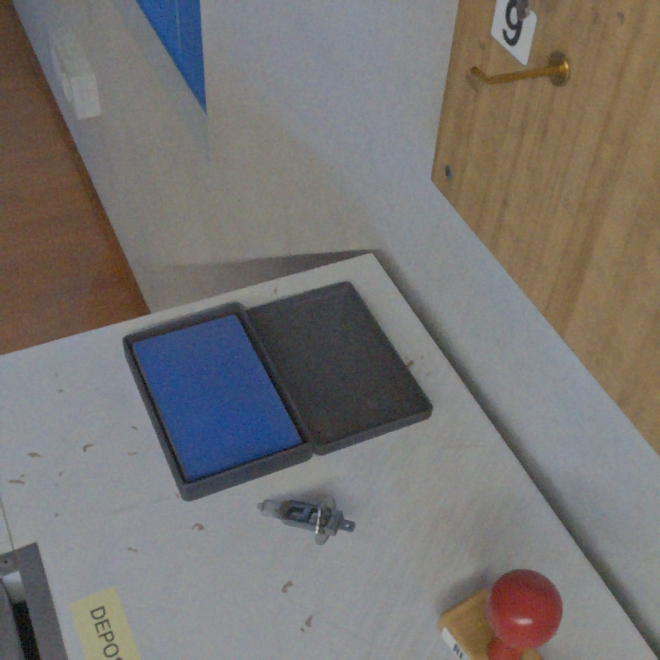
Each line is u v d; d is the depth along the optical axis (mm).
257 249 907
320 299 565
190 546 450
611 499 446
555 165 384
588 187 367
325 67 623
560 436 474
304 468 483
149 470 478
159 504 465
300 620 426
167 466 481
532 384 486
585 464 459
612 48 332
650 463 409
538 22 367
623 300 367
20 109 2233
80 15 1495
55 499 464
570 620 432
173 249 1316
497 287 491
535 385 483
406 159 549
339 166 649
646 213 340
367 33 550
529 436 504
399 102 536
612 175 352
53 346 533
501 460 493
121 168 1544
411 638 423
